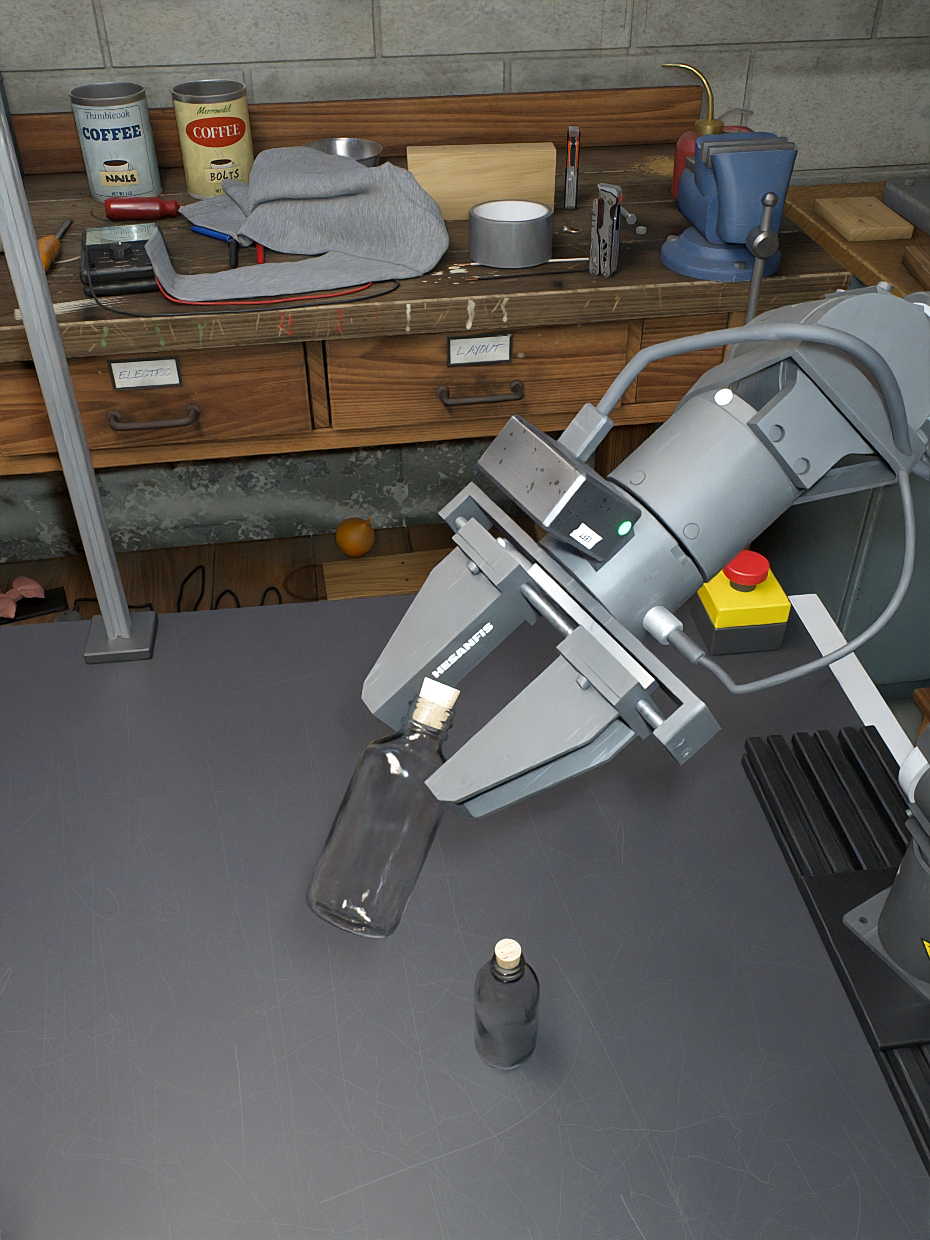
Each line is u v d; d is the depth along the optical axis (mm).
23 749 907
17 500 2042
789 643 1012
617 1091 670
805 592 1929
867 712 942
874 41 1782
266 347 1318
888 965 698
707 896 785
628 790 867
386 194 1338
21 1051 693
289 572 2067
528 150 1457
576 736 394
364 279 1313
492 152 1454
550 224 1348
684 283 1318
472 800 425
